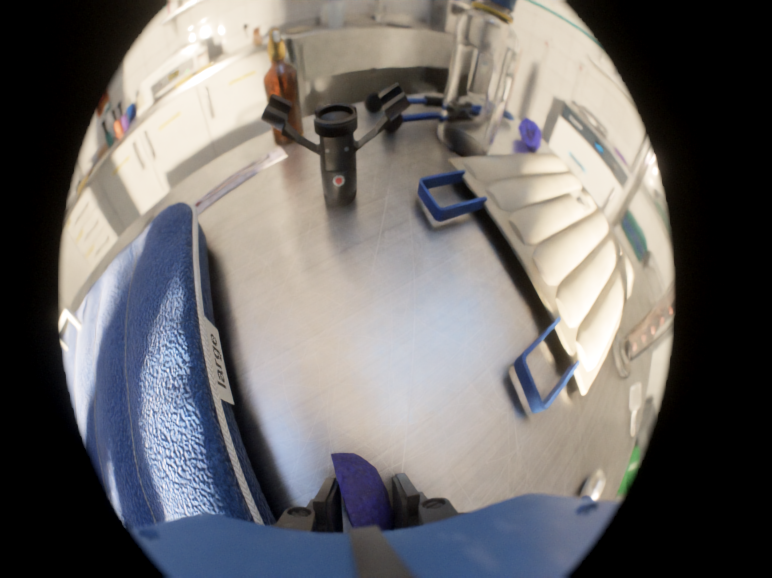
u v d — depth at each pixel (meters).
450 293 0.179
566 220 0.202
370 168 0.246
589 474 0.099
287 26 1.048
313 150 0.179
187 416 0.088
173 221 0.149
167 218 0.150
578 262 0.177
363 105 0.330
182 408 0.088
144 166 0.744
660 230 0.519
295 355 0.155
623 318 0.166
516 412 0.136
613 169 0.637
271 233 0.203
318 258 0.191
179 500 0.063
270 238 0.200
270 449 0.126
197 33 0.709
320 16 1.092
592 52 0.521
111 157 0.527
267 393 0.142
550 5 0.580
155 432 0.076
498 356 0.155
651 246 0.658
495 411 0.138
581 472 0.102
